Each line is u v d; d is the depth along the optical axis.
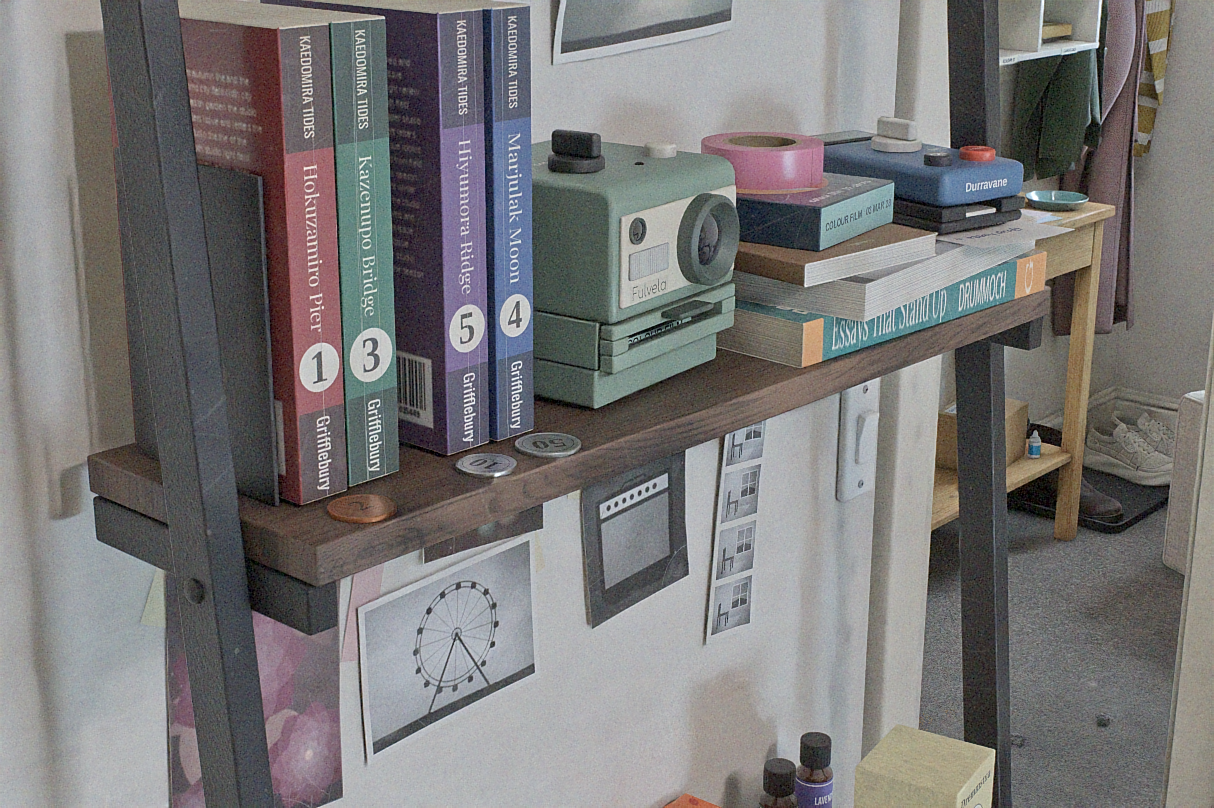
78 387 0.752
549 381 0.799
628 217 0.763
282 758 0.877
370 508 0.674
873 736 1.291
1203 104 4.664
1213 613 2.005
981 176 0.945
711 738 1.155
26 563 0.751
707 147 0.911
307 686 0.880
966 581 1.100
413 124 0.701
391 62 0.702
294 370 0.661
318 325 0.665
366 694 0.911
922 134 1.164
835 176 0.935
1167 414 4.903
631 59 0.966
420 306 0.722
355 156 0.664
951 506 3.900
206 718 0.684
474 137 0.706
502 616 0.976
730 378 0.843
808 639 1.218
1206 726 2.042
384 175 0.676
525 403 0.756
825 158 0.996
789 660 1.205
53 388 0.743
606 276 0.767
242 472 0.689
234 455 0.690
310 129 0.643
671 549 1.077
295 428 0.668
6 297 0.719
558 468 0.732
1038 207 4.042
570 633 1.027
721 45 1.020
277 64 0.628
